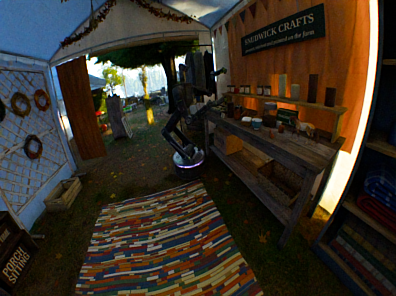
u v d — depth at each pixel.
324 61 0.611
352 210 0.320
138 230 1.070
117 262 0.787
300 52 0.797
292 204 0.764
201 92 1.714
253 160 1.426
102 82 4.676
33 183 1.130
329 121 0.656
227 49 1.952
